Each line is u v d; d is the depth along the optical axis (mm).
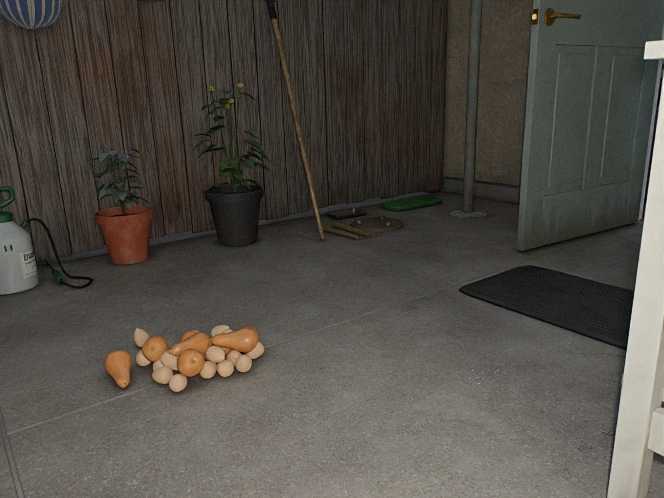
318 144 3122
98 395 1310
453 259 2290
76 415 1229
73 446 1119
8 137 2200
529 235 2343
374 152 3389
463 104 3557
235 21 2673
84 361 1483
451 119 3661
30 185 2283
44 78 2233
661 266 683
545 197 2345
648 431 744
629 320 1622
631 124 2573
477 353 1465
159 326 1698
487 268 2162
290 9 2839
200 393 1306
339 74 3110
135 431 1163
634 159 2645
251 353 1451
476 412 1197
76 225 2423
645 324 713
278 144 2961
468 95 2929
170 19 2487
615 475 788
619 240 2502
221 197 2476
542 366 1387
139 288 2046
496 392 1274
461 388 1295
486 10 3288
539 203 2332
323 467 1034
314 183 3161
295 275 2144
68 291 2036
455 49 3527
